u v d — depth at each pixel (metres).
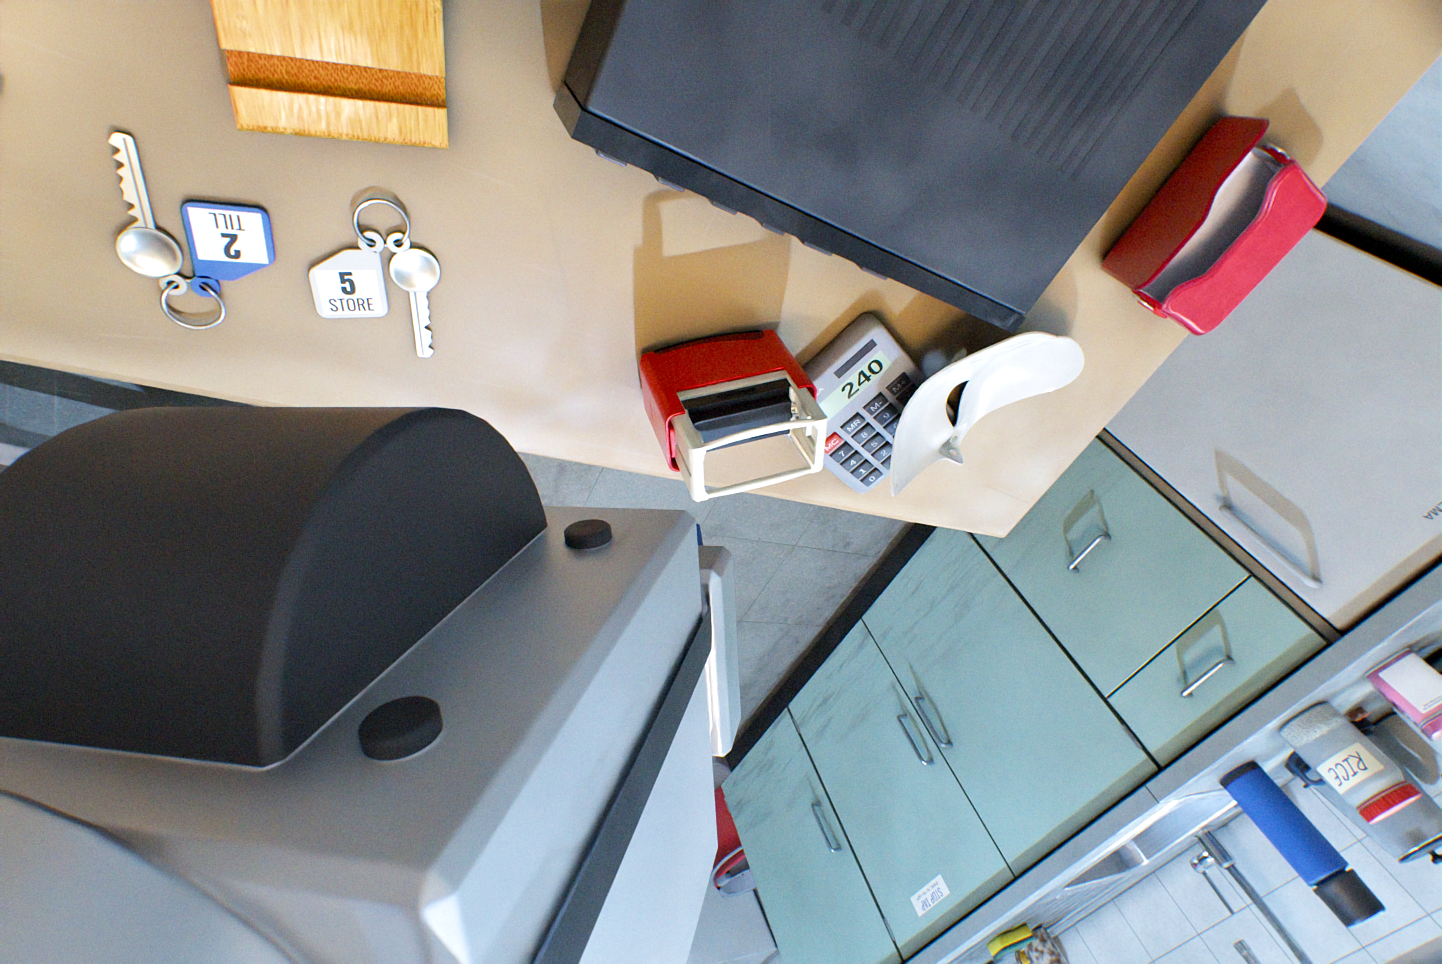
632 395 0.469
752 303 0.454
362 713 0.061
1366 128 0.541
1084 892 1.716
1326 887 1.216
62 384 1.036
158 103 0.293
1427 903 1.466
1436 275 1.341
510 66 0.327
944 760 1.734
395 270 0.364
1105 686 1.453
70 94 0.282
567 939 0.060
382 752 0.055
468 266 0.379
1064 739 1.504
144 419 0.075
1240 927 1.711
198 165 0.311
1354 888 1.198
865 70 0.330
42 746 0.059
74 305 0.329
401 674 0.066
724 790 2.412
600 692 0.068
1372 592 1.141
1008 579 1.686
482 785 0.052
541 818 0.057
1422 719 1.134
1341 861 1.227
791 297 0.462
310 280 0.354
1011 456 0.659
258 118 0.293
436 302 0.385
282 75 0.295
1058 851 1.460
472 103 0.331
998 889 1.570
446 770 0.054
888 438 0.562
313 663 0.058
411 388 0.412
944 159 0.374
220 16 0.269
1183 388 1.422
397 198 0.346
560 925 0.058
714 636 0.116
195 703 0.056
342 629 0.061
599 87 0.297
